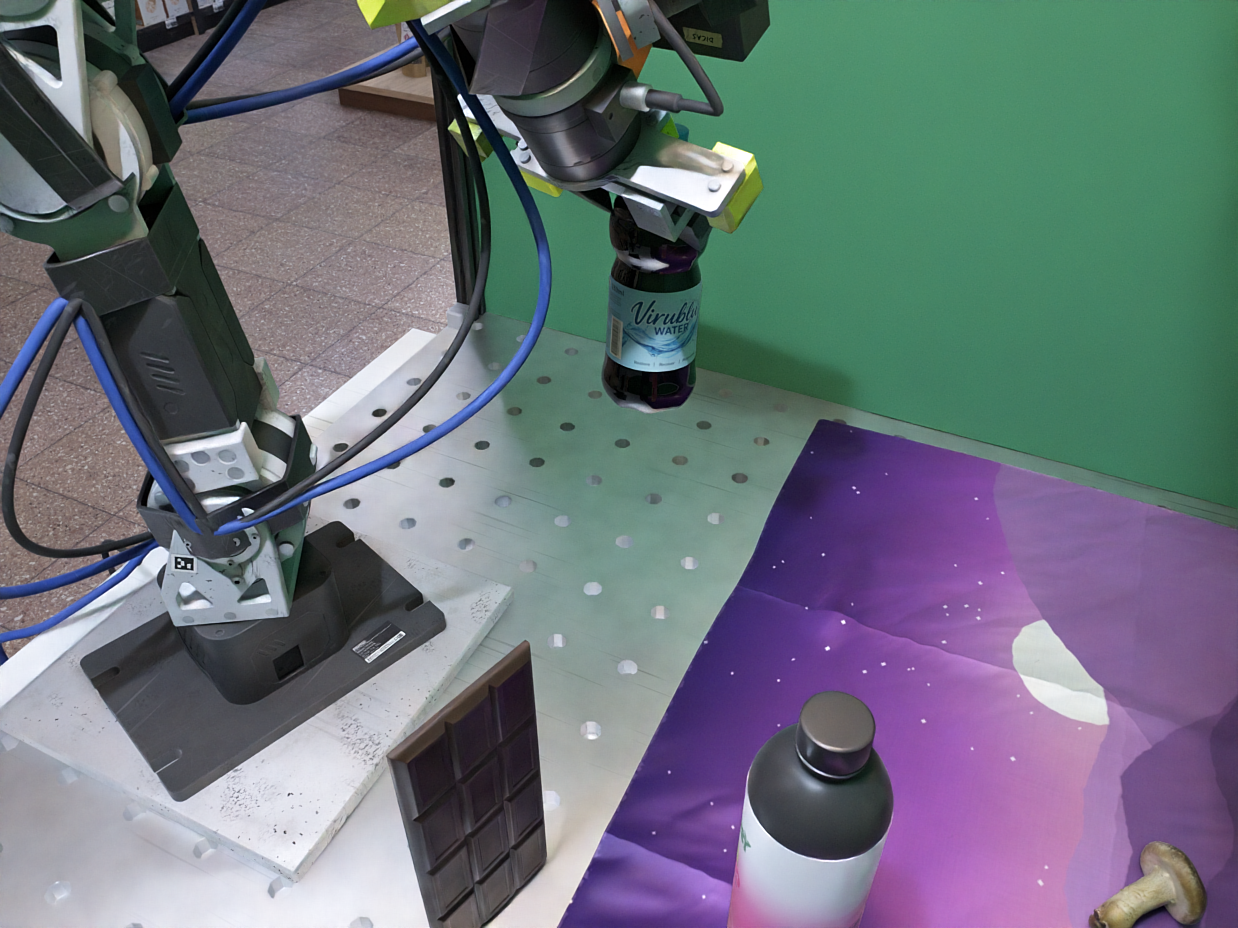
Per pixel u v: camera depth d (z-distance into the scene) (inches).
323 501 28.88
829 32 26.29
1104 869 20.20
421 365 34.51
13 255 116.05
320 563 22.63
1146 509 28.93
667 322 22.26
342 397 33.17
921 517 28.56
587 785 21.65
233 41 16.90
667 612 25.82
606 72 16.37
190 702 22.28
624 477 29.88
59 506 81.71
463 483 29.58
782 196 29.54
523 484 29.57
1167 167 24.66
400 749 14.47
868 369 31.68
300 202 128.12
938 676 24.06
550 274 19.12
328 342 101.84
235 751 21.29
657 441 31.28
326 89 19.40
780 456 30.75
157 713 22.04
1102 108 24.53
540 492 29.30
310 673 22.96
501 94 15.89
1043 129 25.39
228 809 20.60
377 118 152.01
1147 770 22.04
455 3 14.16
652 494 29.33
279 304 107.75
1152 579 26.70
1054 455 30.58
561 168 17.85
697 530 28.08
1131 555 27.42
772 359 33.04
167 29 179.64
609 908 19.47
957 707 23.34
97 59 15.14
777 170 29.14
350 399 33.08
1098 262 26.70
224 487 19.54
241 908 19.42
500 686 15.63
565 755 22.24
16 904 19.41
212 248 117.87
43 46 14.62
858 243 29.36
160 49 178.21
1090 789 21.65
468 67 16.03
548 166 18.00
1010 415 30.45
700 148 17.59
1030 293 27.99
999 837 20.74
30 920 19.17
